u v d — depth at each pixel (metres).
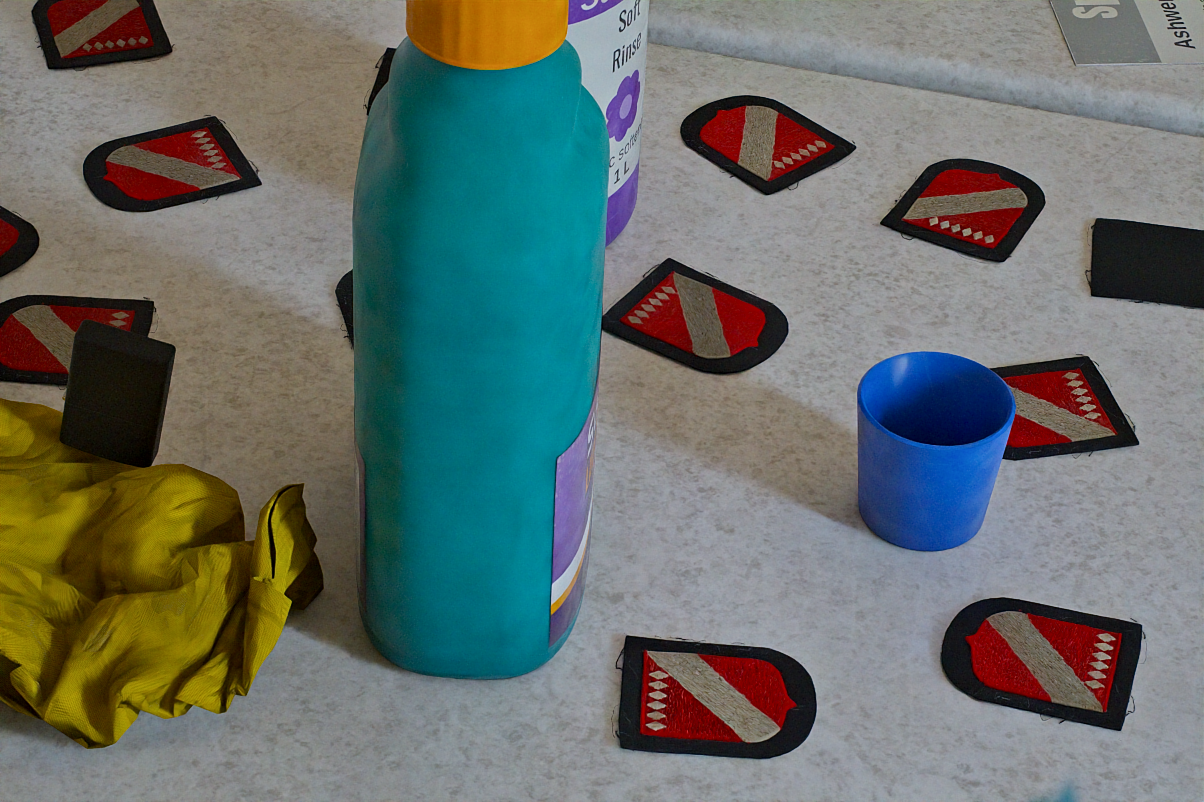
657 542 1.246
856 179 1.458
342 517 1.251
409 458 1.107
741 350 1.347
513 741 1.154
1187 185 1.465
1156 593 1.234
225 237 1.400
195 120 1.469
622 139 1.370
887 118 1.501
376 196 1.073
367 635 1.196
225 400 1.307
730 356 1.342
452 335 1.069
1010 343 1.361
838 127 1.492
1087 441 1.306
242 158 1.446
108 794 1.124
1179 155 1.485
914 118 1.501
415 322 1.068
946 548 1.247
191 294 1.365
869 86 1.523
